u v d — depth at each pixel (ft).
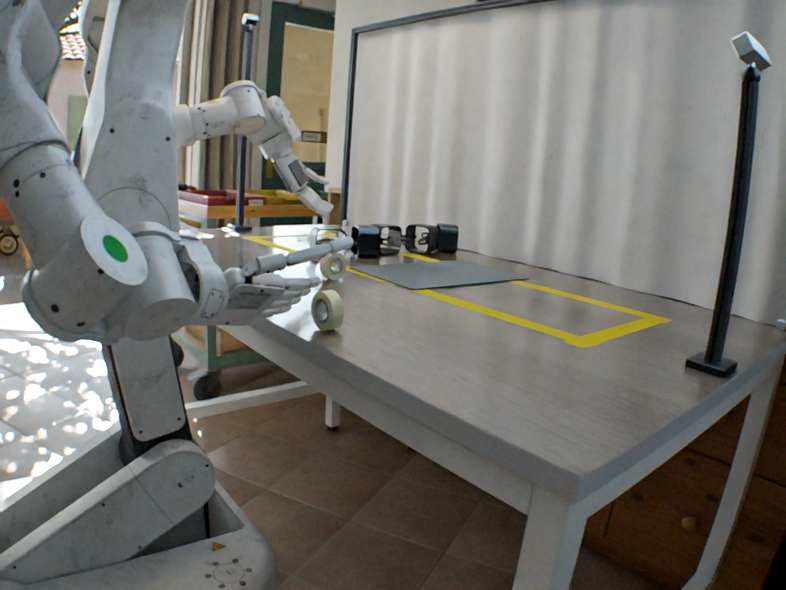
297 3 12.507
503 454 1.705
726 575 3.853
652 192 3.962
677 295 3.941
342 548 4.984
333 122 9.843
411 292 3.563
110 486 2.732
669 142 3.816
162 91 2.542
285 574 4.566
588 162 4.369
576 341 2.756
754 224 3.425
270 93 12.735
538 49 4.614
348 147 6.636
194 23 11.389
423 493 5.996
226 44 11.617
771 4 3.088
